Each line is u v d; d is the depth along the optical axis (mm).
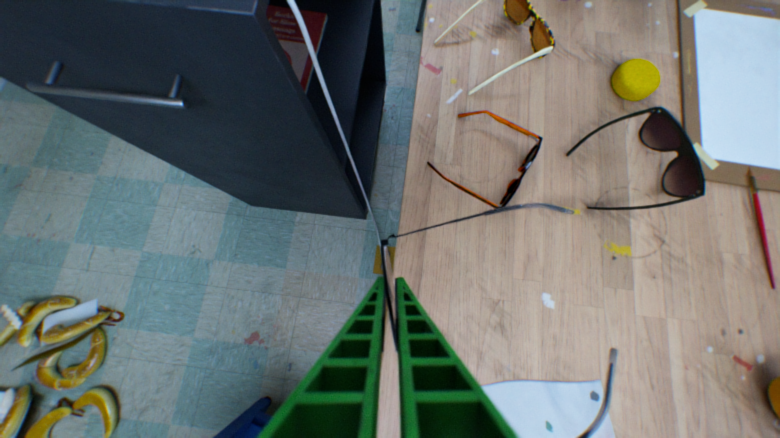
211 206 1194
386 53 1364
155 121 483
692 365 386
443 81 480
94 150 1245
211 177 773
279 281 1129
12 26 303
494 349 389
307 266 1142
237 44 290
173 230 1171
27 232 1165
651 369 385
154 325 1090
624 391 379
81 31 298
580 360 387
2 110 1285
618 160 451
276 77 333
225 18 260
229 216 1185
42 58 351
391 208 1197
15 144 1249
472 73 484
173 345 1075
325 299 1115
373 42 985
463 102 472
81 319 1071
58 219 1177
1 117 1277
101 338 1060
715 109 465
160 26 279
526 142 457
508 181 442
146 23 277
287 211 1191
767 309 403
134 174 1222
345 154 656
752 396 378
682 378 383
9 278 1124
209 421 1021
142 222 1177
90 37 305
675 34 504
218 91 375
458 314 399
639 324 397
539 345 391
